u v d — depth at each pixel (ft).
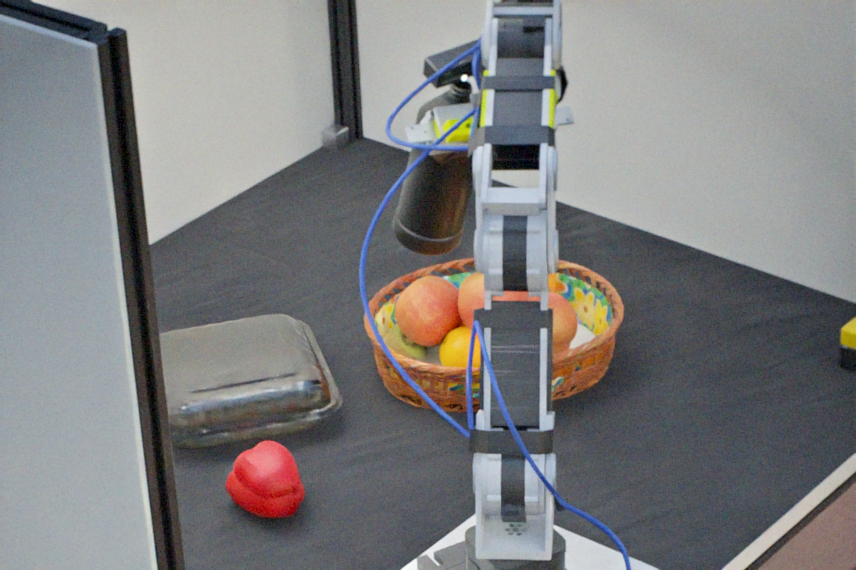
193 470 9.545
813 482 9.291
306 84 11.436
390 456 9.558
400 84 11.427
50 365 6.208
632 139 10.686
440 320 9.761
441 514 9.235
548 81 8.425
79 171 5.756
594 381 9.886
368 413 9.808
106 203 5.748
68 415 6.262
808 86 9.937
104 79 5.584
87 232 5.848
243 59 11.033
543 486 8.376
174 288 10.673
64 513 6.489
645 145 10.655
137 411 6.088
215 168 11.153
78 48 5.543
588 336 10.106
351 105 11.587
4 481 6.603
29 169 5.876
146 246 5.899
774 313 10.285
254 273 10.743
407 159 11.539
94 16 10.212
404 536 9.134
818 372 9.905
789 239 10.392
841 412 9.665
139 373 6.044
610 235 10.873
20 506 6.611
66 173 5.791
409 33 11.231
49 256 5.991
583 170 10.958
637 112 10.593
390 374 9.866
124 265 5.862
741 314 10.289
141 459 6.165
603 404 9.783
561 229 10.934
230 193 11.296
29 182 5.900
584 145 10.882
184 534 9.209
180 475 9.521
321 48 11.426
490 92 8.421
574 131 10.880
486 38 8.573
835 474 9.355
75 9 10.111
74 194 5.810
